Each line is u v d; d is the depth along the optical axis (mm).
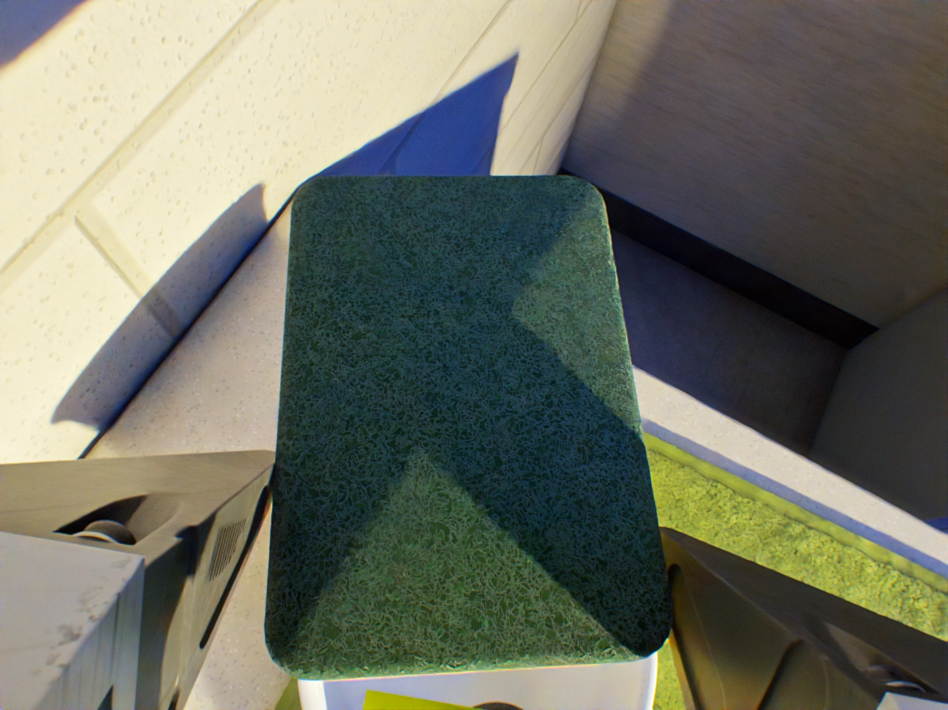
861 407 1204
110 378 323
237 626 310
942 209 1032
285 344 127
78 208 251
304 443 119
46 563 59
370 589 109
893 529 350
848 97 960
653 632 110
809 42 924
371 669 105
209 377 350
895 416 1079
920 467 946
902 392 1098
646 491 119
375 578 110
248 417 344
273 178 366
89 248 266
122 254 286
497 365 127
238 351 356
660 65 1069
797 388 1361
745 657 92
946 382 996
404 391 124
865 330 1326
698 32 991
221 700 299
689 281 1428
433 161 603
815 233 1192
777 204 1181
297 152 375
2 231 226
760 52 970
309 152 388
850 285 1253
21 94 208
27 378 272
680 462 349
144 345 335
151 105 258
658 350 1367
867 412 1173
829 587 333
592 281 136
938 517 856
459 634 108
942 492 873
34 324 260
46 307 262
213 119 295
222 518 88
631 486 119
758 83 1010
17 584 56
